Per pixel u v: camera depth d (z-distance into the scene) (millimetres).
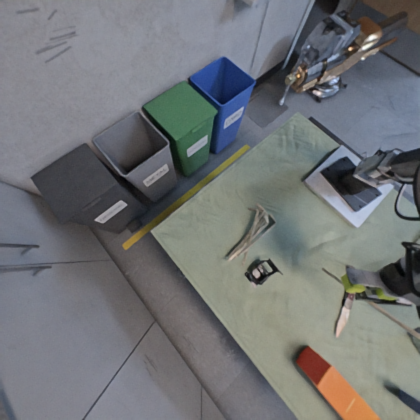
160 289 1152
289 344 473
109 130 896
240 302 500
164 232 553
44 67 592
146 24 701
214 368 1035
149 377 659
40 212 823
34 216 766
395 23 1387
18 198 762
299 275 525
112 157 1026
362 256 545
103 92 777
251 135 1517
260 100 1627
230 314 491
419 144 1528
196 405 773
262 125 1545
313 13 2022
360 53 1405
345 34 1121
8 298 449
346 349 473
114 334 666
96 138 878
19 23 493
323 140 666
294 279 521
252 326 484
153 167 928
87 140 893
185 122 910
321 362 404
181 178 1385
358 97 1669
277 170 625
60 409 379
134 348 724
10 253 544
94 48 645
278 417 977
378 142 1525
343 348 473
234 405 988
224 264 529
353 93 1682
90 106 783
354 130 1556
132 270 1181
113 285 902
